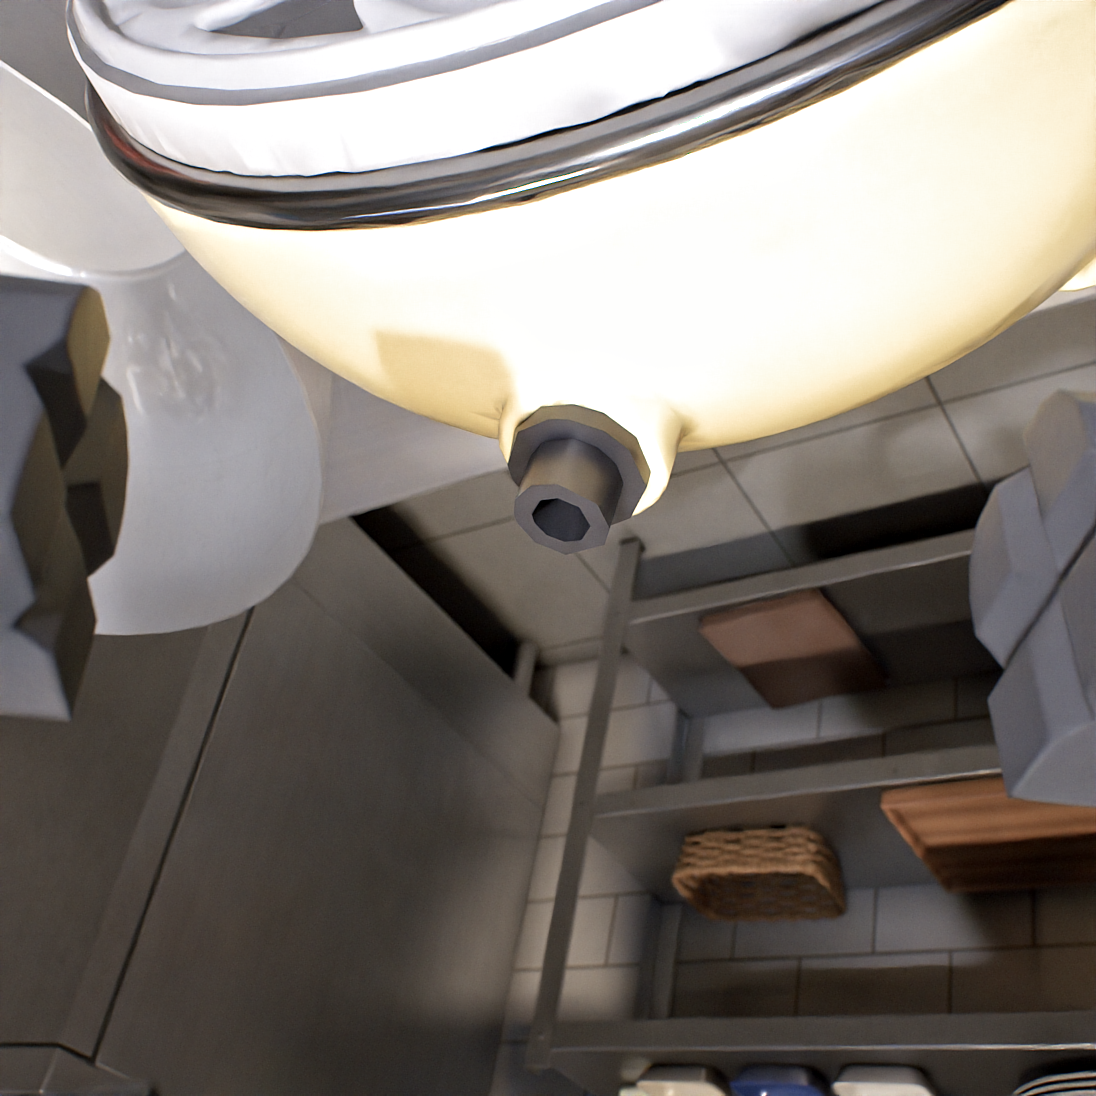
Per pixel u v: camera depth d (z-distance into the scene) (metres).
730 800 1.630
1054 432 0.079
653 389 0.144
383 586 1.893
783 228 0.124
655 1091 1.563
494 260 0.129
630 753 2.098
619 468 0.145
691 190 0.121
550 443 0.145
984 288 0.141
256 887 1.604
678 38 0.114
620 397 0.142
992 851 1.587
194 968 1.508
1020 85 0.120
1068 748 0.077
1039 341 1.543
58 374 0.071
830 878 1.641
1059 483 0.078
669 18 0.112
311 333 0.155
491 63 0.117
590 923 1.964
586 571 2.065
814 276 0.130
